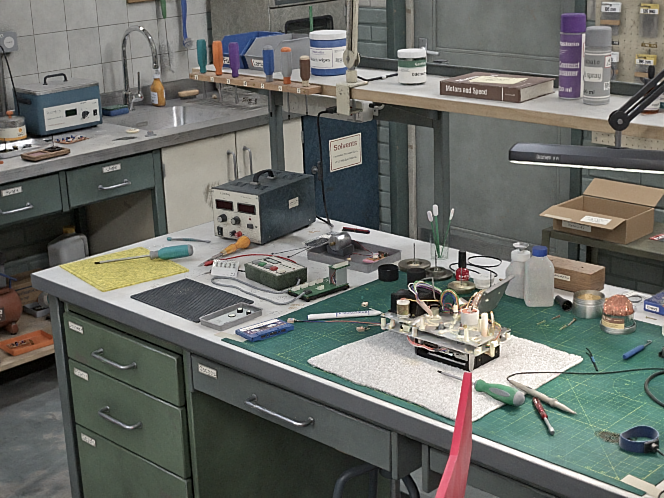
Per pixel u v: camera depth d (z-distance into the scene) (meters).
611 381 1.998
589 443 1.781
